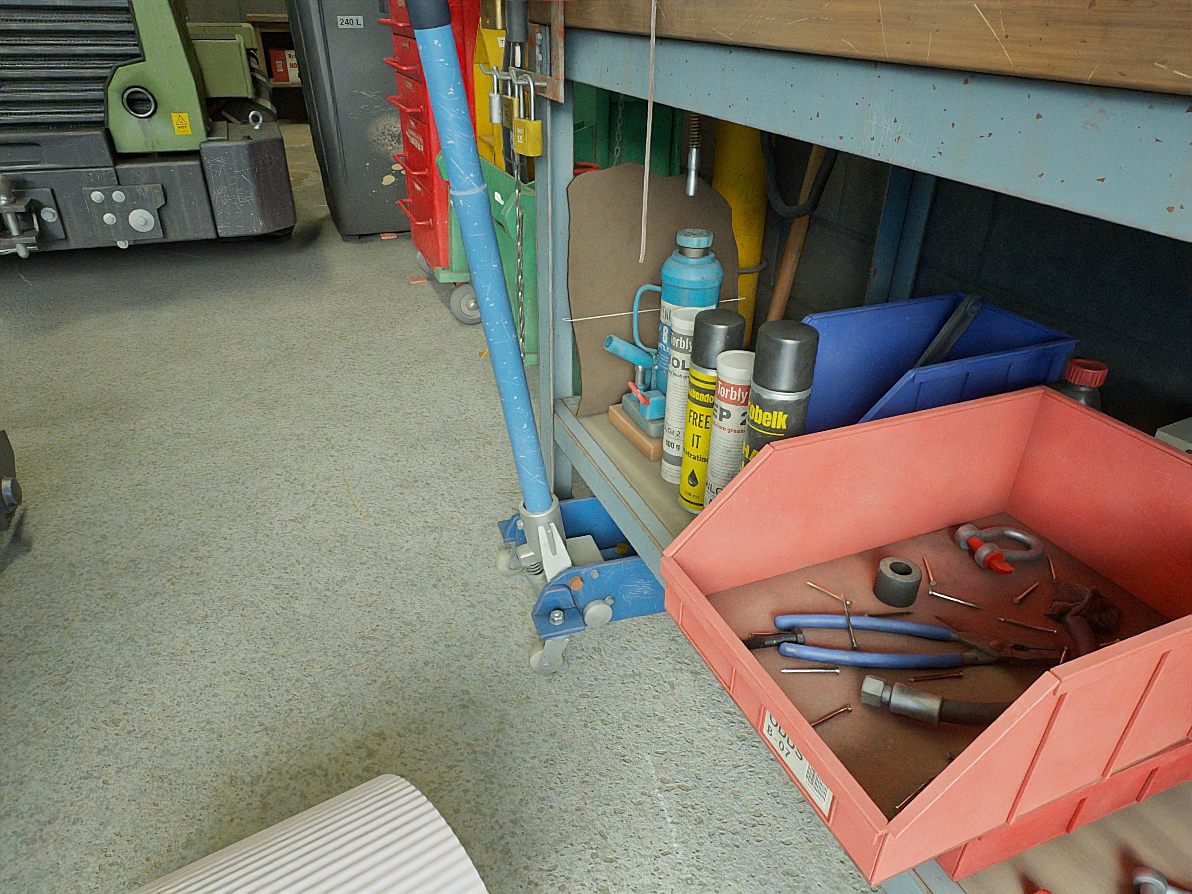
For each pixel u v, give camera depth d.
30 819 0.900
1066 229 1.218
